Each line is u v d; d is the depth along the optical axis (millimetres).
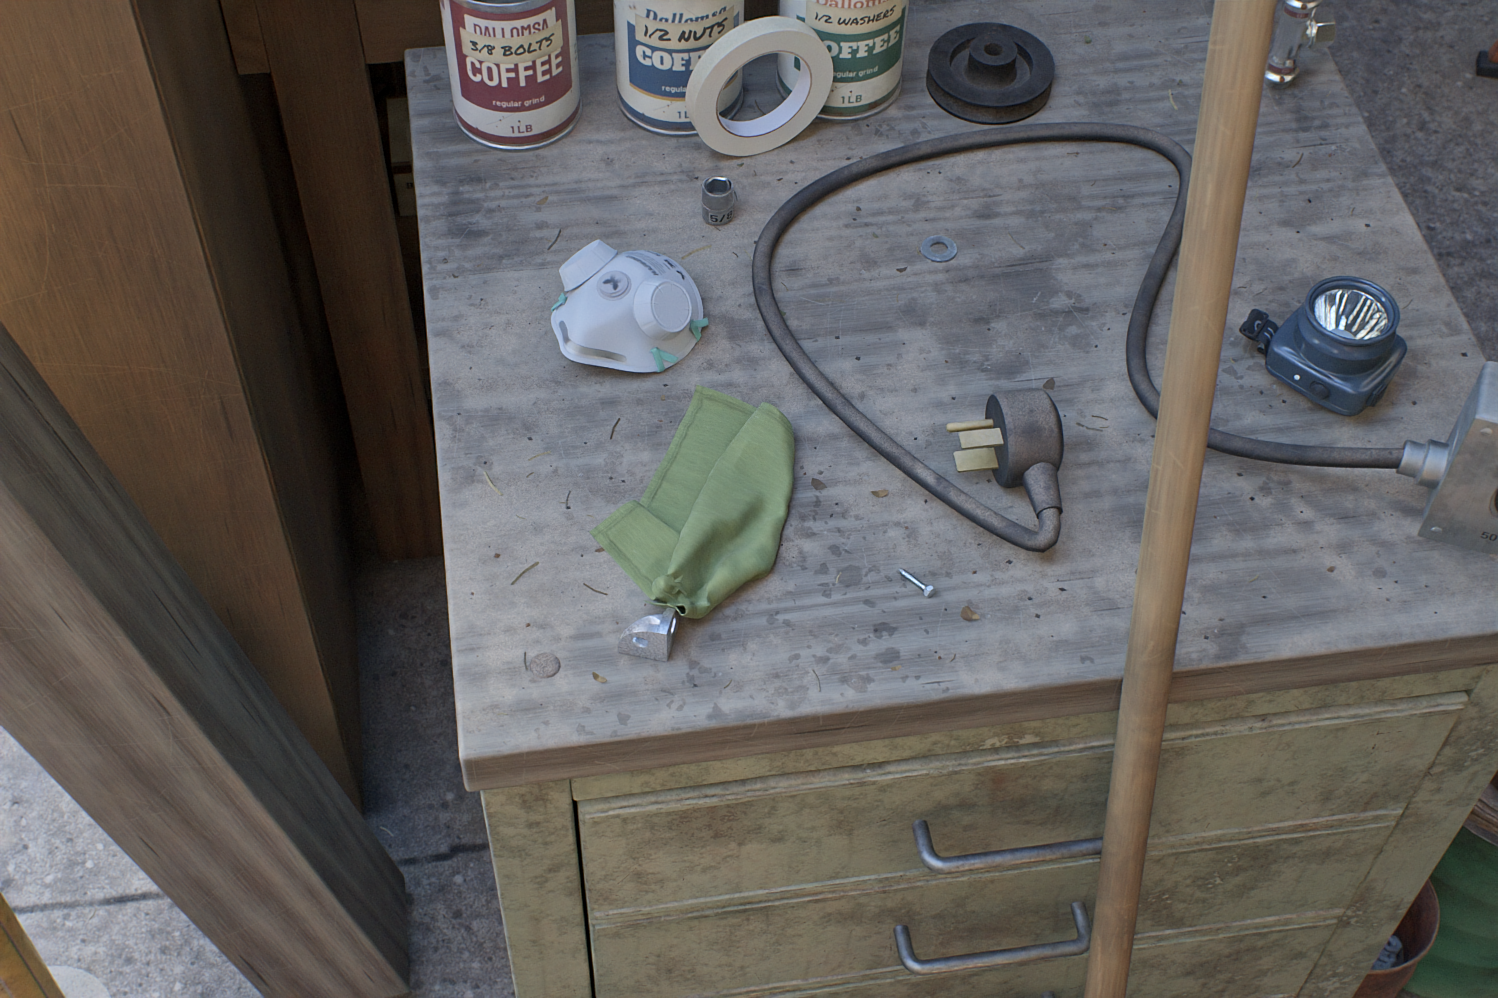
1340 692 1319
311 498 2080
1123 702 1232
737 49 1439
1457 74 3113
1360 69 3118
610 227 1478
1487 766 1440
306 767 1925
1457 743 1404
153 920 2197
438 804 2290
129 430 1688
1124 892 1324
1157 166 1528
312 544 2041
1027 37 1589
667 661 1240
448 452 1342
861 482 1332
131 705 1611
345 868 1980
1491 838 1985
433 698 2378
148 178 1474
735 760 1268
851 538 1302
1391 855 1539
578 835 2078
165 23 1482
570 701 1221
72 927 2191
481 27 1435
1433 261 1469
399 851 2252
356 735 2274
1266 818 1445
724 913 1427
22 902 2209
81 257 1526
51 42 1368
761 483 1324
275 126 2156
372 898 2053
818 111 1522
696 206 1493
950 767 1310
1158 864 1480
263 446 1752
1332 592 1282
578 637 1250
